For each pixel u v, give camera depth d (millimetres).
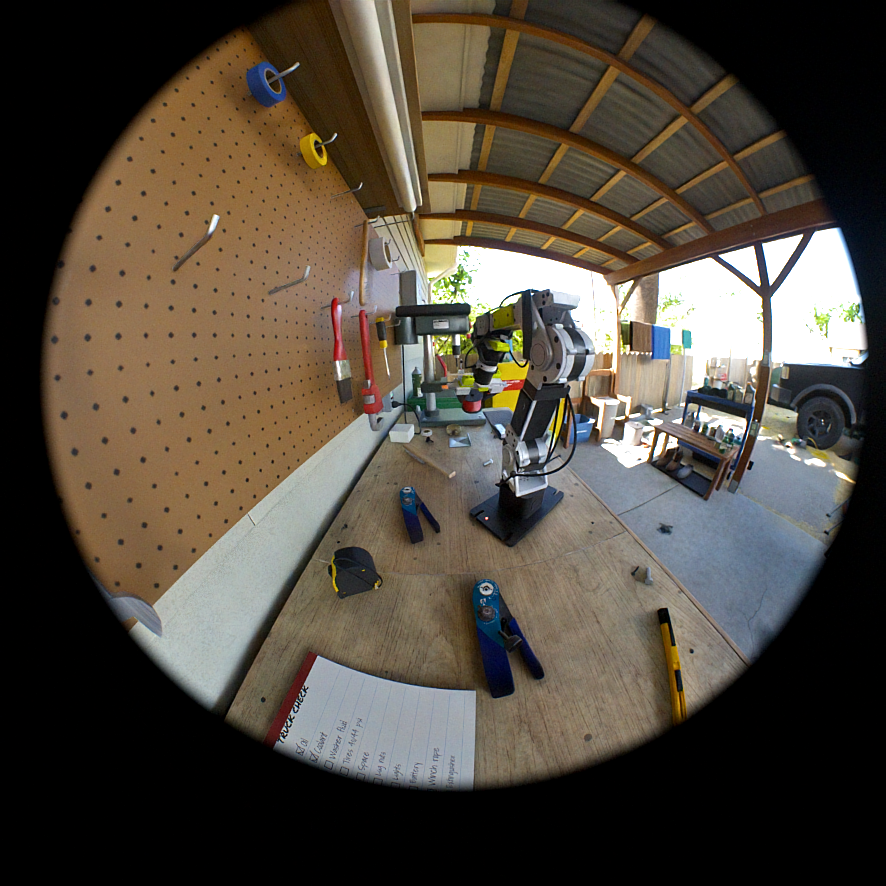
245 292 159
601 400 2156
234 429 147
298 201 209
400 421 1002
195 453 93
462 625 152
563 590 182
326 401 361
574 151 759
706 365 2917
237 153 70
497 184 1170
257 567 142
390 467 581
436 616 167
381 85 108
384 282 758
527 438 349
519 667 85
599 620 116
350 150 266
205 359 114
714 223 649
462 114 578
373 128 208
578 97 351
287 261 226
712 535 468
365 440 668
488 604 175
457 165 1048
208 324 114
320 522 329
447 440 776
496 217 1734
